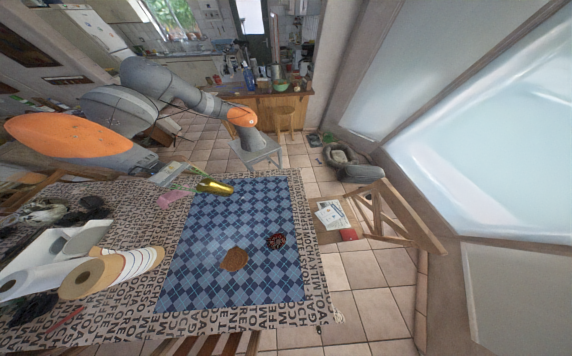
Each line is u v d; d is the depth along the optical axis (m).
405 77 1.028
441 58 0.849
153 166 0.356
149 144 2.124
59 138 0.241
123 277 0.472
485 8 0.654
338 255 1.182
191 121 2.683
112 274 0.438
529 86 0.630
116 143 0.298
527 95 0.637
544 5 0.581
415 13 0.800
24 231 0.713
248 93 1.463
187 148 2.160
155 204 0.792
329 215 1.002
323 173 1.762
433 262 1.041
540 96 0.606
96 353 0.877
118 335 0.472
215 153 2.066
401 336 0.886
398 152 1.358
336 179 1.696
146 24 2.741
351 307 0.977
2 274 0.469
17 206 0.850
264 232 0.676
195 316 0.497
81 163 0.286
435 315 0.858
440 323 0.819
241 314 0.497
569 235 0.579
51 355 0.877
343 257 1.172
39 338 0.473
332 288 1.046
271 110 1.882
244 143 0.996
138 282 0.565
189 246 0.645
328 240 0.903
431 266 1.037
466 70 0.835
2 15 0.919
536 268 0.628
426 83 0.972
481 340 0.643
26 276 0.444
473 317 0.700
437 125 1.005
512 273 0.677
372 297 1.008
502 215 0.752
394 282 1.058
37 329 0.487
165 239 0.669
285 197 0.797
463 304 0.783
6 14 0.916
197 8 2.587
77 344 0.462
